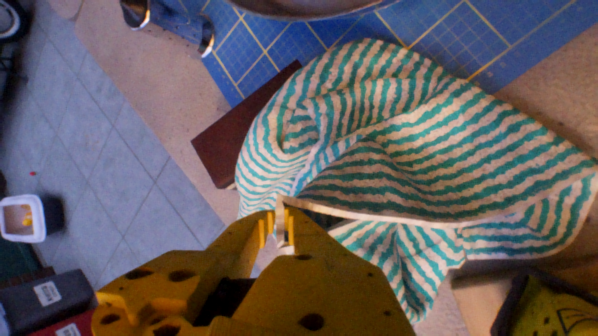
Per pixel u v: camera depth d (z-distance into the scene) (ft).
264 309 0.172
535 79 0.654
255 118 0.712
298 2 0.870
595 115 0.613
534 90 0.656
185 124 1.174
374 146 0.572
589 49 0.609
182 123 1.182
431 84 0.669
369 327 0.185
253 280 0.227
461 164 0.638
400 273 0.581
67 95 6.454
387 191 0.507
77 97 6.273
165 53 1.195
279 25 0.932
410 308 0.606
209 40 1.045
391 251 0.582
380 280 0.234
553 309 0.410
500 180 0.602
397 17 0.768
